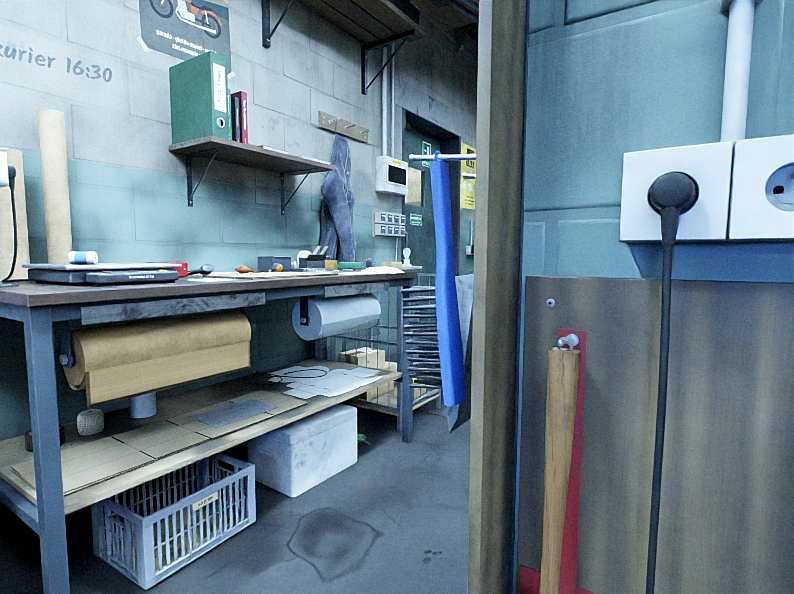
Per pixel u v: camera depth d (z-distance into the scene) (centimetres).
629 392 47.3
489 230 46.5
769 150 37.5
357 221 298.5
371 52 301.1
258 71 226.4
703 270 44.5
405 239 383.3
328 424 192.6
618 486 48.6
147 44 181.0
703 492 44.2
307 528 159.1
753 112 41.5
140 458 131.4
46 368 99.6
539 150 52.3
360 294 207.8
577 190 50.4
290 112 245.3
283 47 238.8
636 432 47.2
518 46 50.5
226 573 136.7
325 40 264.5
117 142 173.9
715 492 43.7
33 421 99.9
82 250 166.0
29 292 97.7
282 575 136.0
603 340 48.3
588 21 48.6
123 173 176.4
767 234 38.0
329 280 172.3
